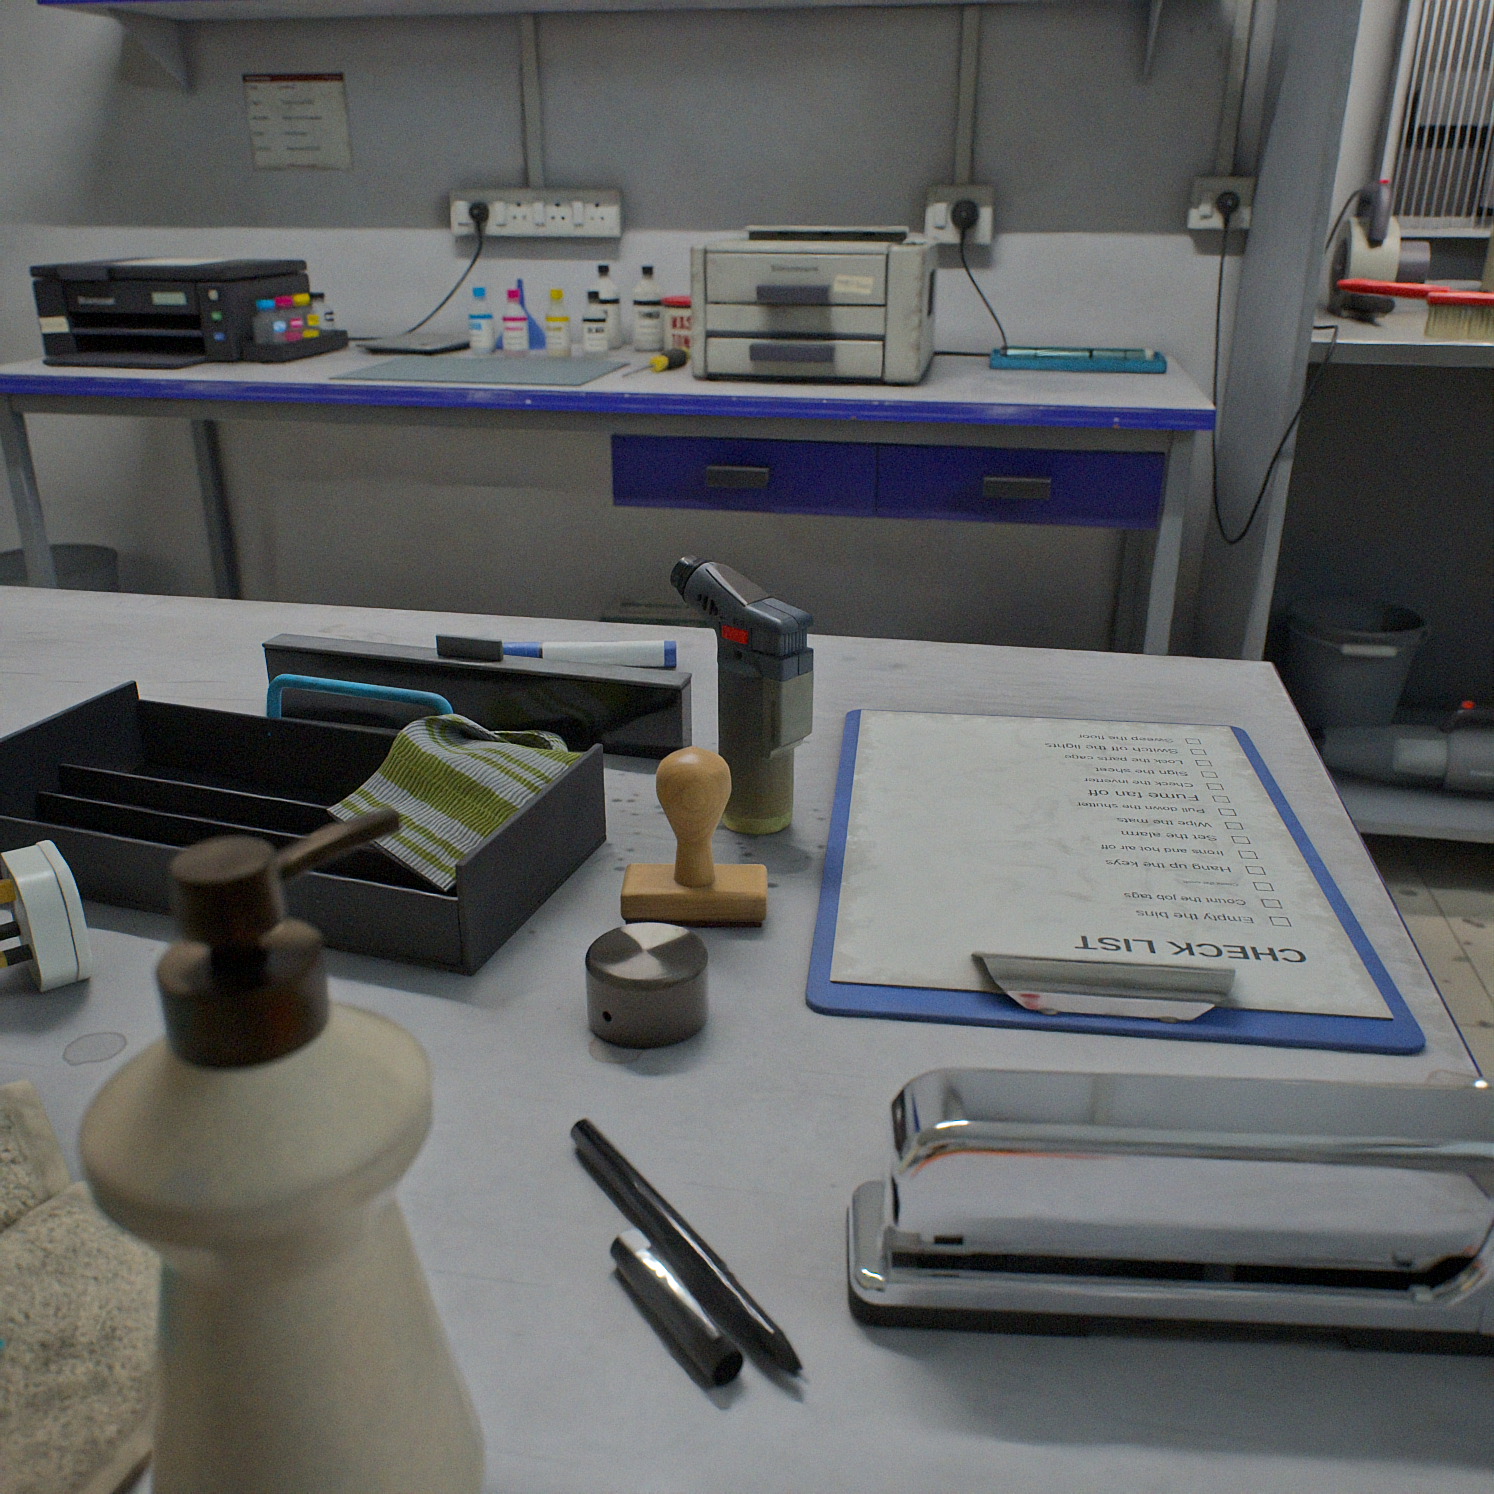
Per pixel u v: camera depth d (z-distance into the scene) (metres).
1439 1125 0.360
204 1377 0.270
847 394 2.036
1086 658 0.906
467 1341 0.371
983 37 2.363
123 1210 0.248
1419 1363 0.365
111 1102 0.263
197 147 2.698
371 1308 0.278
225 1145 0.249
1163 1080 0.378
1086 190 2.422
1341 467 2.492
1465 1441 0.342
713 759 0.559
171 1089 0.256
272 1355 0.268
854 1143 0.448
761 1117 0.460
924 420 1.988
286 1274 0.263
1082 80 2.359
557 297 2.432
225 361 2.372
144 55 2.651
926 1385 0.358
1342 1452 0.339
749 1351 0.368
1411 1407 0.352
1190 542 2.615
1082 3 2.316
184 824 0.637
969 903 0.588
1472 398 2.408
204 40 2.618
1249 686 0.855
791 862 0.633
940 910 0.582
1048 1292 0.367
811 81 2.441
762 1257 0.400
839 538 2.745
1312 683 2.431
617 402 2.065
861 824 0.661
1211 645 2.437
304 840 0.271
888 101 2.430
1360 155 2.302
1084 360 2.273
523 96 2.545
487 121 2.574
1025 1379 0.360
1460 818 2.165
